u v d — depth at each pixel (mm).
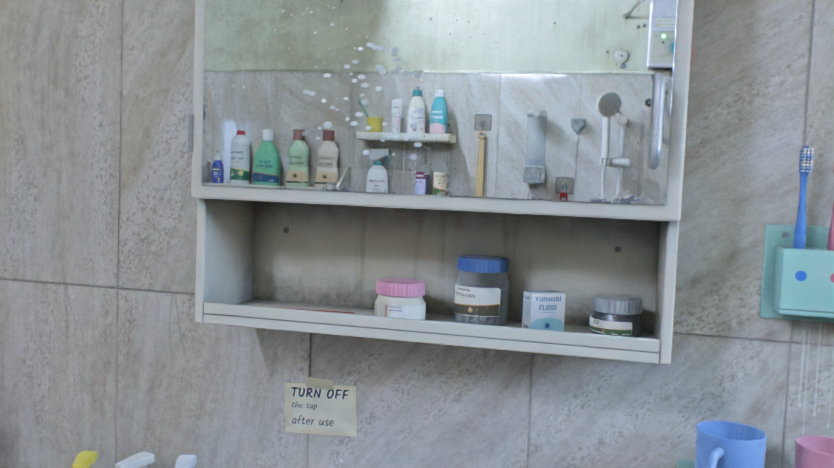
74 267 1191
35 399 1220
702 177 970
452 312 1045
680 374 988
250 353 1129
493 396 1047
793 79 940
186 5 1125
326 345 1100
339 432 1101
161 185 1149
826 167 936
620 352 863
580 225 999
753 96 951
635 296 988
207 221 981
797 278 901
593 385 1015
